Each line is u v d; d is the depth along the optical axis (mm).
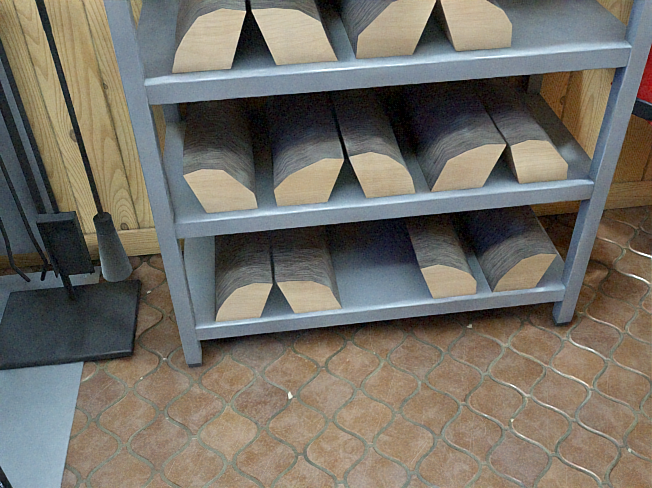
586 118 1430
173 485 1076
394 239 1367
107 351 1266
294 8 893
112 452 1123
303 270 1190
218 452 1120
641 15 926
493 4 921
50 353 1266
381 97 1340
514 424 1146
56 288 1400
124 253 1269
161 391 1216
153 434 1148
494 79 1220
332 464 1096
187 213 1066
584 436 1125
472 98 1166
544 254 1201
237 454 1116
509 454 1102
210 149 1058
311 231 1292
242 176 1057
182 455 1115
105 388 1225
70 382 1233
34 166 1300
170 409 1186
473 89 1213
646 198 1580
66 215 1197
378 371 1240
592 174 1105
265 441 1132
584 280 1409
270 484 1072
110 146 1333
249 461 1104
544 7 1070
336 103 1163
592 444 1113
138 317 1358
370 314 1226
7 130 1247
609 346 1272
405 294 1246
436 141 1115
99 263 1486
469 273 1208
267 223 1070
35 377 1244
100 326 1315
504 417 1157
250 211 1066
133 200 1418
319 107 1153
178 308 1156
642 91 1242
